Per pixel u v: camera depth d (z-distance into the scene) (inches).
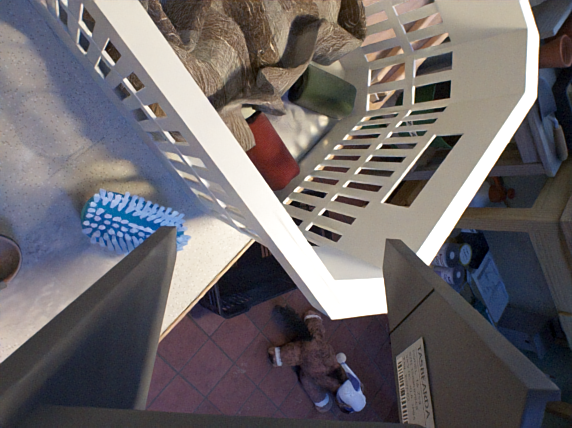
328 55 21.13
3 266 14.37
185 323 55.85
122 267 3.36
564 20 42.69
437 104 19.61
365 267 12.88
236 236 19.85
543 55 44.80
